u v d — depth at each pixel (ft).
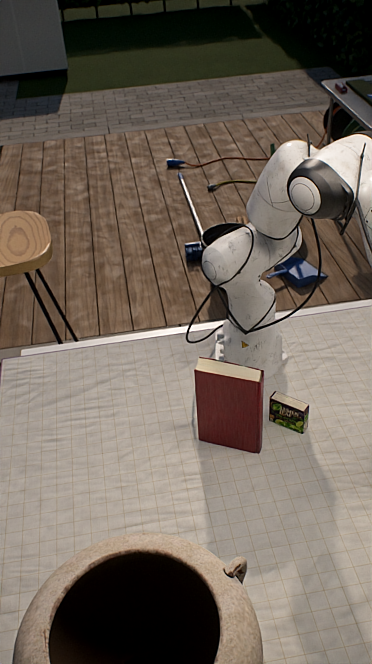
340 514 4.129
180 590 3.405
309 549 3.941
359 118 10.324
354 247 11.555
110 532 4.118
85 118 17.776
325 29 20.107
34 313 10.478
